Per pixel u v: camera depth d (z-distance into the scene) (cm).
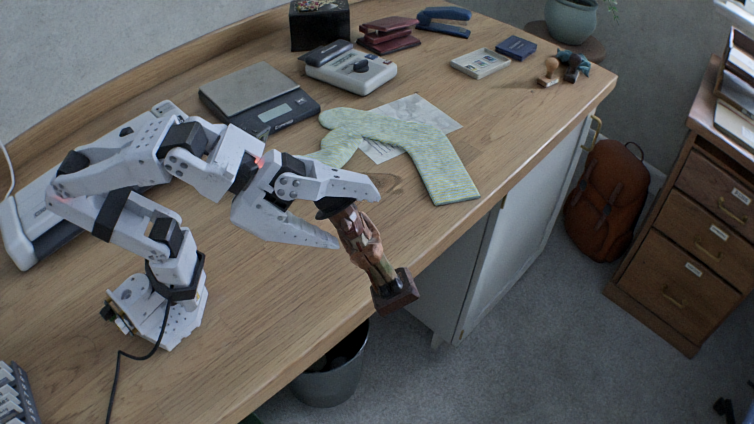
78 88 75.9
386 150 71.2
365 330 107.5
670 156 160.6
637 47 147.4
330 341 51.3
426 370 126.3
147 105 83.0
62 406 41.7
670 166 162.8
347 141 69.4
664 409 110.6
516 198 89.0
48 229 54.8
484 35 102.5
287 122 74.8
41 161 72.7
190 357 47.6
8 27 56.6
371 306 54.3
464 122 76.7
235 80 81.3
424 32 102.3
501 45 95.7
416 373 125.8
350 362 99.5
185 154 32.5
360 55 86.4
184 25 86.7
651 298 124.0
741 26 105.0
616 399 115.4
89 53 73.6
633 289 128.6
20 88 65.3
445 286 108.6
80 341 47.9
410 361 128.4
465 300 105.9
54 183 34.2
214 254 57.6
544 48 99.5
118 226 38.8
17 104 66.4
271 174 35.8
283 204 38.0
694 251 104.0
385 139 72.1
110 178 33.9
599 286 144.0
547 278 147.1
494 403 118.4
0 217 53.4
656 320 126.8
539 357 127.4
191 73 90.9
